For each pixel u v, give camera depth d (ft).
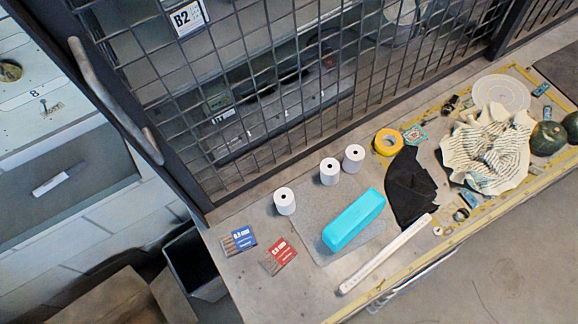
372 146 2.947
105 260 4.990
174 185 2.145
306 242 2.652
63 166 3.037
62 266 4.576
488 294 5.225
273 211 2.783
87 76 1.199
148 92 1.970
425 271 2.806
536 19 3.033
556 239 5.470
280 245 2.615
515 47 3.184
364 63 3.306
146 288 5.043
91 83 1.202
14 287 4.382
